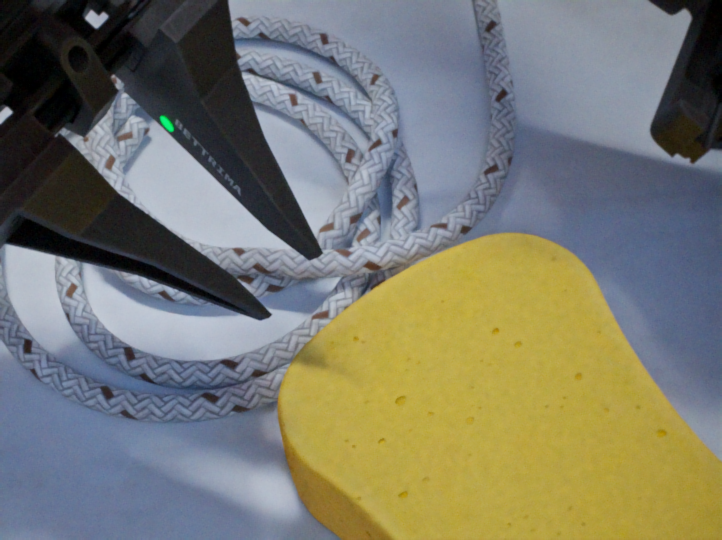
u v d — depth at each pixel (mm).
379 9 495
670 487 318
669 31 470
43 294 443
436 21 487
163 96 326
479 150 451
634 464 323
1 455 411
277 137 466
